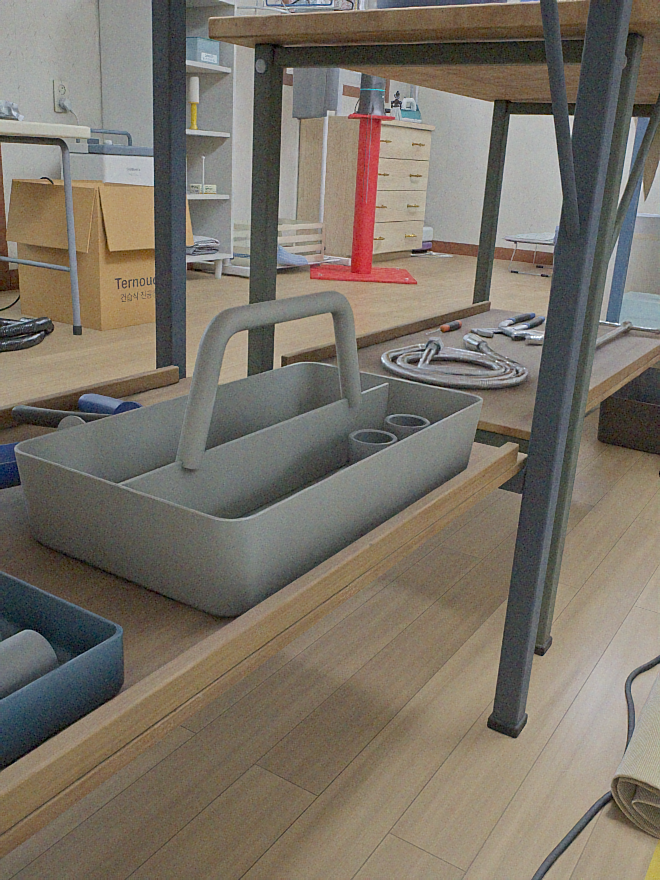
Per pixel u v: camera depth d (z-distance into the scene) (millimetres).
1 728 362
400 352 1287
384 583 1186
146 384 962
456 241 5725
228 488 614
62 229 2651
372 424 784
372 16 902
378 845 730
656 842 751
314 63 1008
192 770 806
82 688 400
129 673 444
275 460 658
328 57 996
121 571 533
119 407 745
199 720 878
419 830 749
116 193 2630
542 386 769
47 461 539
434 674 980
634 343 1511
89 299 2709
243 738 854
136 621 493
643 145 972
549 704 937
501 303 3741
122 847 713
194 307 3224
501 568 1251
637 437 1815
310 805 771
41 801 350
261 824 746
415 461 650
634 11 765
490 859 722
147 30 3328
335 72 4343
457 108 5499
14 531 598
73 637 444
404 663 999
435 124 5607
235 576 484
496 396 1105
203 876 689
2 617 476
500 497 1522
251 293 1139
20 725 371
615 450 1819
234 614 497
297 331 2884
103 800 763
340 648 1022
